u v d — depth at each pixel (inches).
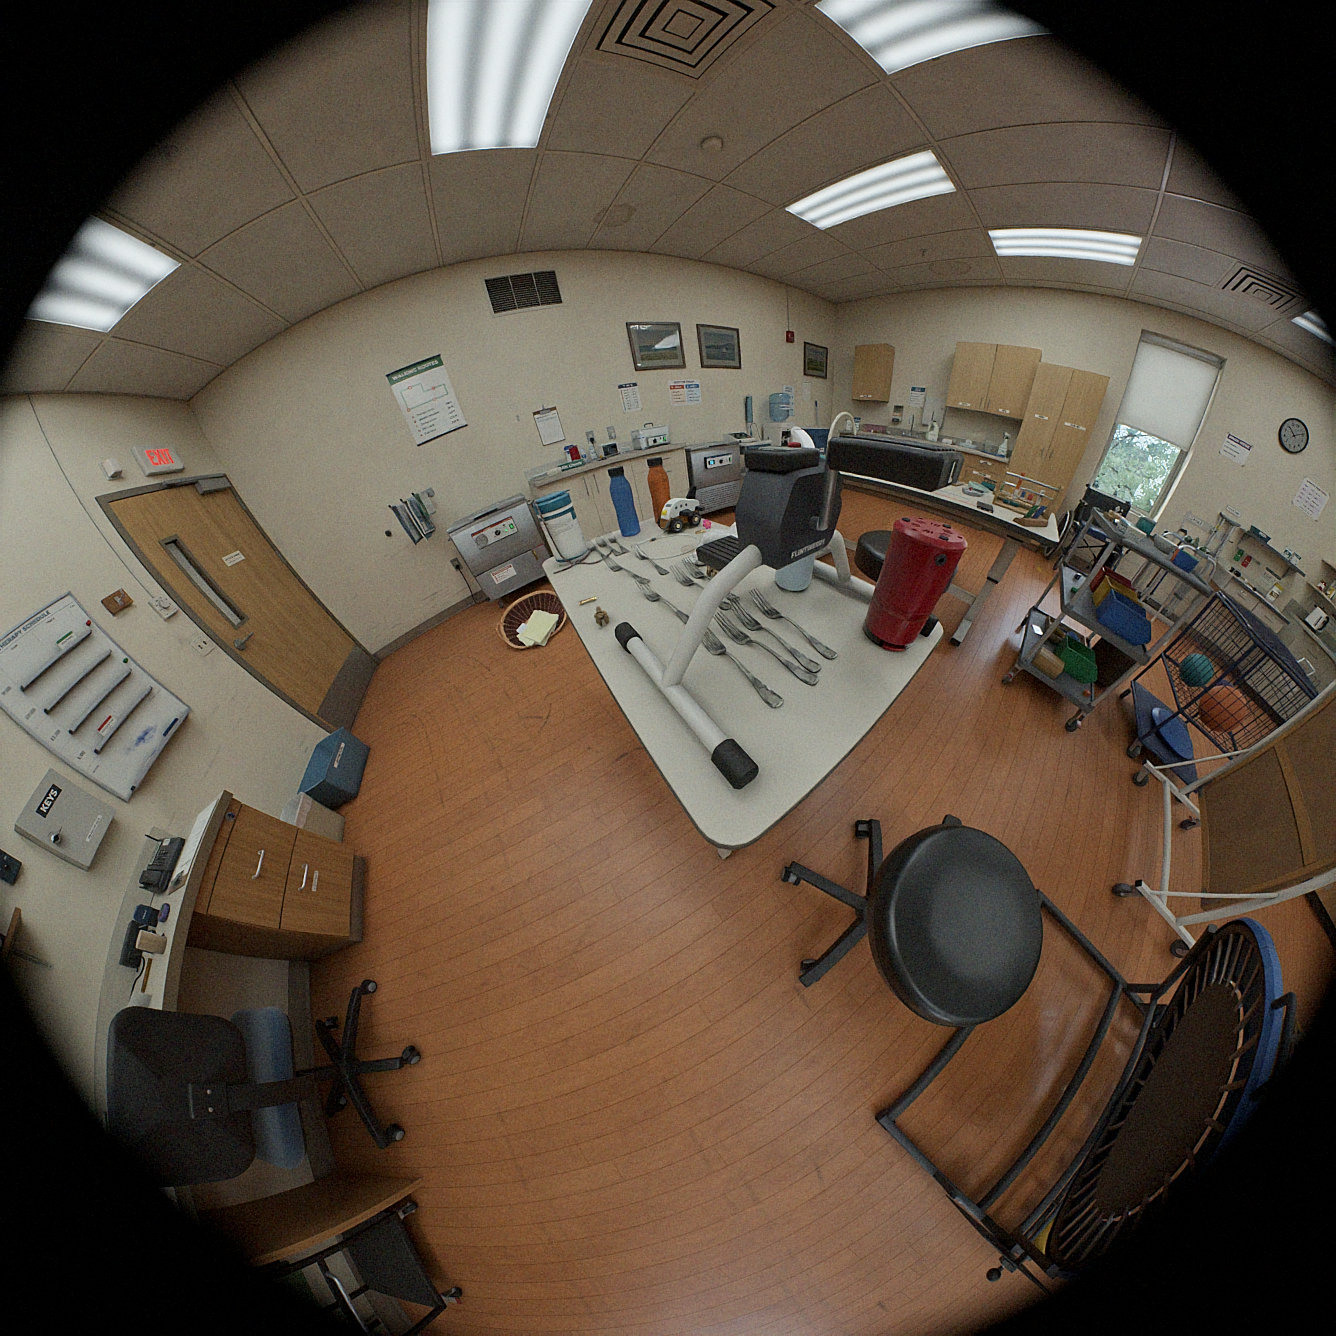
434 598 87.74
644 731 13.05
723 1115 10.27
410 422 52.26
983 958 7.32
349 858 27.62
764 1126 8.78
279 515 40.04
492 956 23.42
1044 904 13.95
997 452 70.87
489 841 35.09
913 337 68.69
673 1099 11.99
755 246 45.45
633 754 43.49
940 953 8.59
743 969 21.39
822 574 19.32
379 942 22.32
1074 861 15.31
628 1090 12.83
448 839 35.36
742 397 102.40
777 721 12.26
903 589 11.20
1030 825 21.39
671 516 29.78
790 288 71.57
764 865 29.27
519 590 97.02
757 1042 15.56
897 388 91.78
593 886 30.04
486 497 79.72
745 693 13.67
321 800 36.28
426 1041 13.90
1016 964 6.12
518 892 29.68
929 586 10.23
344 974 17.21
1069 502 53.54
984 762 29.81
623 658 16.90
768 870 28.75
